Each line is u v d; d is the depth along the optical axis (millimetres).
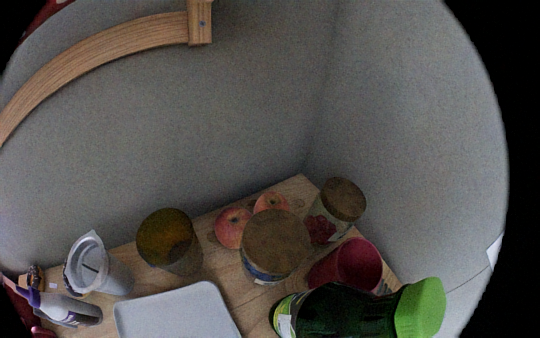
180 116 171
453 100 52
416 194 149
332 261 156
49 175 95
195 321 159
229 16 113
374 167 219
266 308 182
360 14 110
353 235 265
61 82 55
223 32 125
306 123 298
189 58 131
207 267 228
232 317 171
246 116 220
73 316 62
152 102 142
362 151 233
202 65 143
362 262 173
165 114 159
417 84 98
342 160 282
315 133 325
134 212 220
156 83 131
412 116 127
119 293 147
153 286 191
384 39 106
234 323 155
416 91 105
